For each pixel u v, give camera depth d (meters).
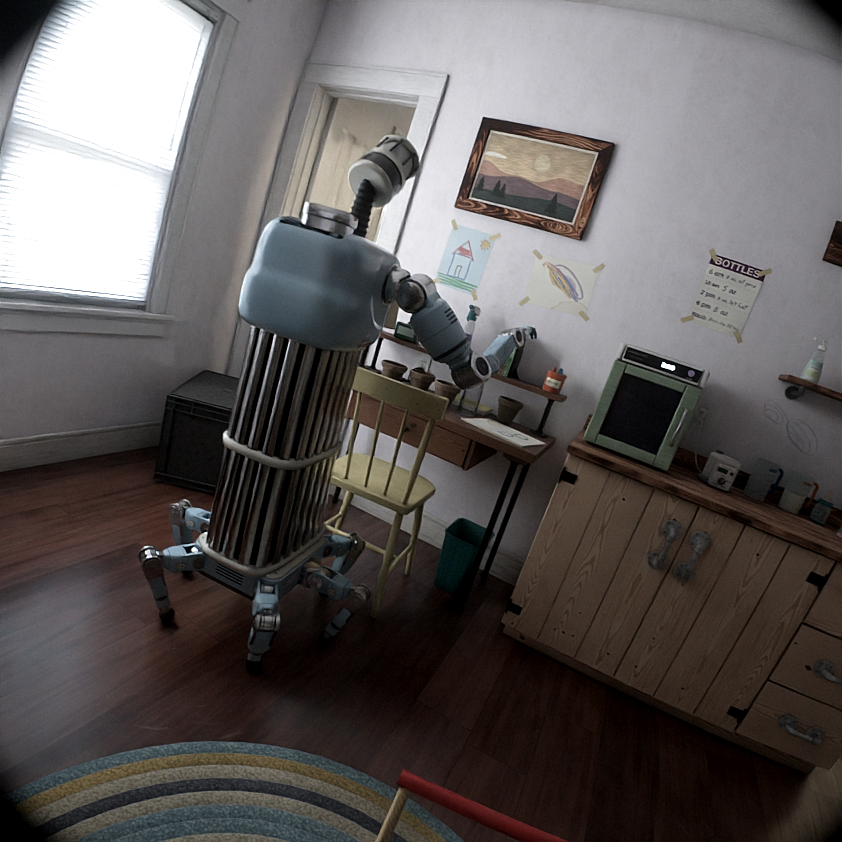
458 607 1.974
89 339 2.011
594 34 1.930
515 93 2.085
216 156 2.216
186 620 1.470
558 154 2.044
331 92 2.477
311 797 1.060
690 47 1.799
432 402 1.550
